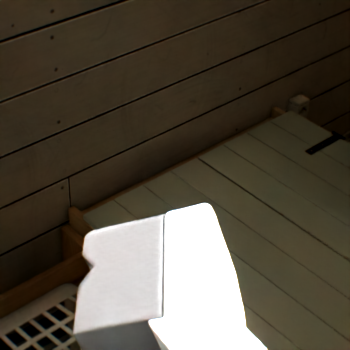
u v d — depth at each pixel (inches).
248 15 81.98
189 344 2.86
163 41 75.23
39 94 67.95
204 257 3.18
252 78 87.72
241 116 89.79
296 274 69.88
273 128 88.33
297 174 81.63
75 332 3.10
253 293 67.87
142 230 3.43
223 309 2.95
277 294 67.86
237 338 2.81
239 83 86.54
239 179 80.66
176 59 77.70
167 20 74.21
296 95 95.45
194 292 3.06
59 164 73.67
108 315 3.11
